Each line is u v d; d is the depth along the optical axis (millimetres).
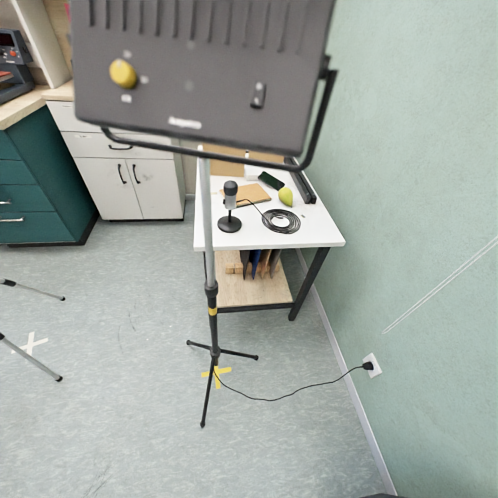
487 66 559
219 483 932
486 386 587
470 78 596
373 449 1026
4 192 1305
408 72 779
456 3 623
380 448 987
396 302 869
